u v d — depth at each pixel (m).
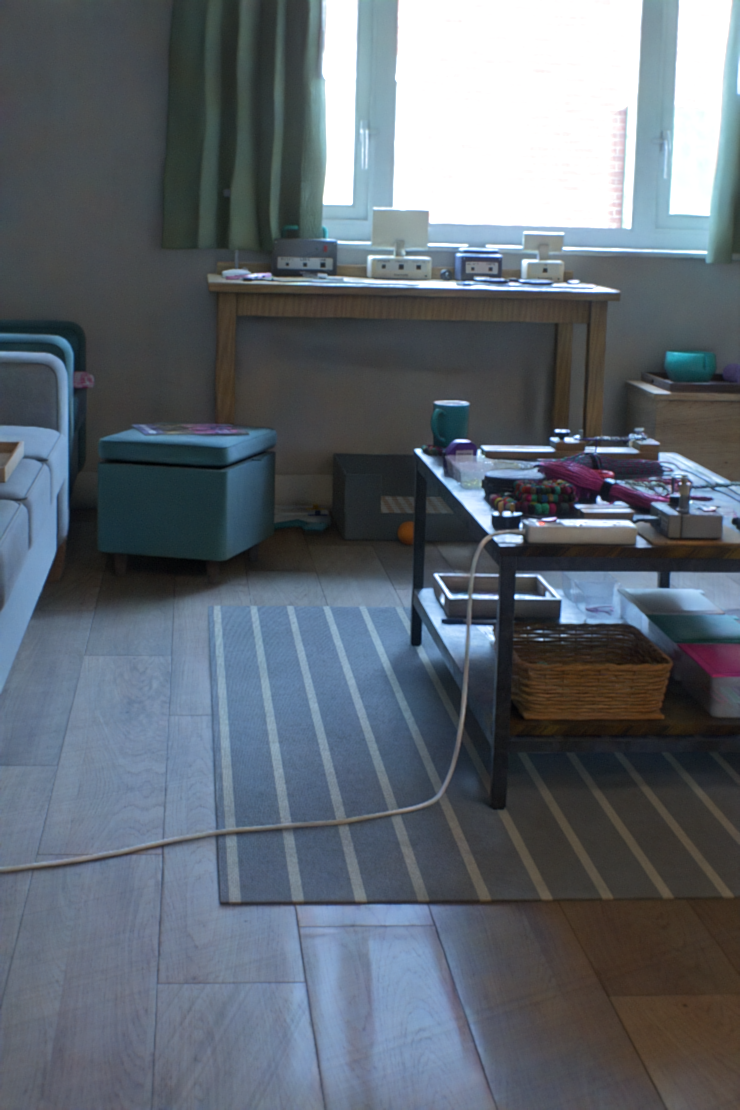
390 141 6.035
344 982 2.392
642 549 3.025
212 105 5.669
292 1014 2.293
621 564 3.032
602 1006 2.339
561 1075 2.147
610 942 2.547
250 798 3.114
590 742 3.084
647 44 6.056
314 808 3.072
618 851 2.902
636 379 6.128
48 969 2.405
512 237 6.131
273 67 5.661
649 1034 2.261
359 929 2.571
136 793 3.136
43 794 3.117
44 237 5.860
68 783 3.179
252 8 5.651
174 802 3.096
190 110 5.777
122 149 5.832
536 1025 2.279
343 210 6.078
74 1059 2.152
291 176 5.865
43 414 4.488
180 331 5.956
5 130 5.787
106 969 2.411
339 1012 2.302
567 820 3.045
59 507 4.552
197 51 5.728
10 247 5.855
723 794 3.203
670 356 5.915
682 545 3.043
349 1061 2.169
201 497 4.807
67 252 5.875
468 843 2.922
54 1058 2.153
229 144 5.822
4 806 3.049
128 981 2.376
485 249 5.839
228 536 4.836
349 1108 2.054
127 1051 2.177
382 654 4.147
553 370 6.039
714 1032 2.271
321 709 3.679
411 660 4.099
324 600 4.722
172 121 5.747
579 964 2.470
